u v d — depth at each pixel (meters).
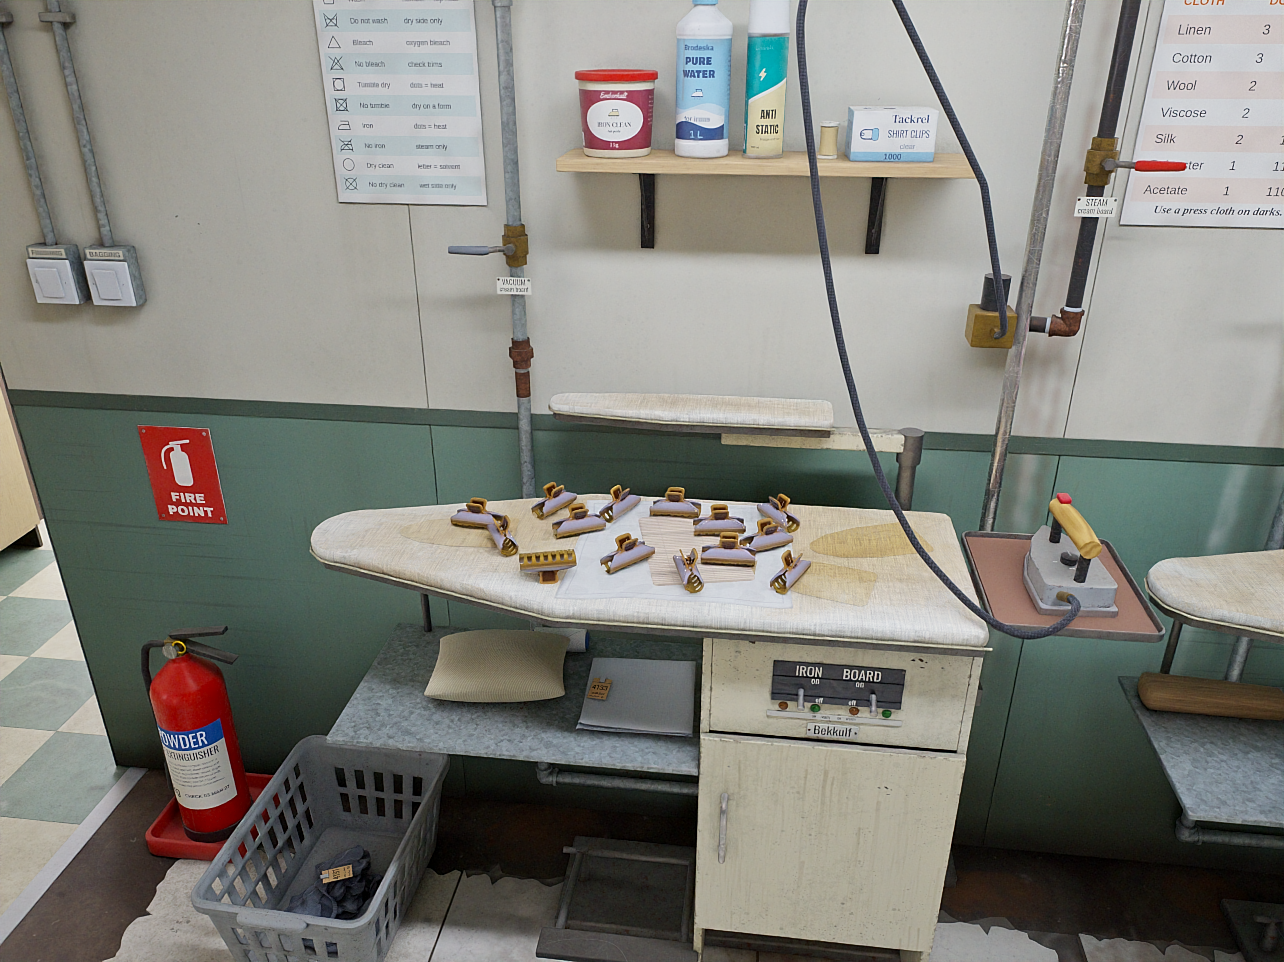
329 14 1.676
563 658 1.826
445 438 1.999
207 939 2.047
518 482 2.020
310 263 1.876
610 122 1.564
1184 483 1.838
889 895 1.682
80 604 2.310
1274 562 1.611
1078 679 2.046
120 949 2.025
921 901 1.678
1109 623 1.484
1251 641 1.891
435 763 2.220
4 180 1.885
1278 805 1.541
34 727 2.659
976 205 1.677
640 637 2.144
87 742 2.603
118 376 2.036
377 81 1.713
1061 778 2.158
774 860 1.682
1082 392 1.790
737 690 1.561
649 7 1.612
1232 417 1.774
